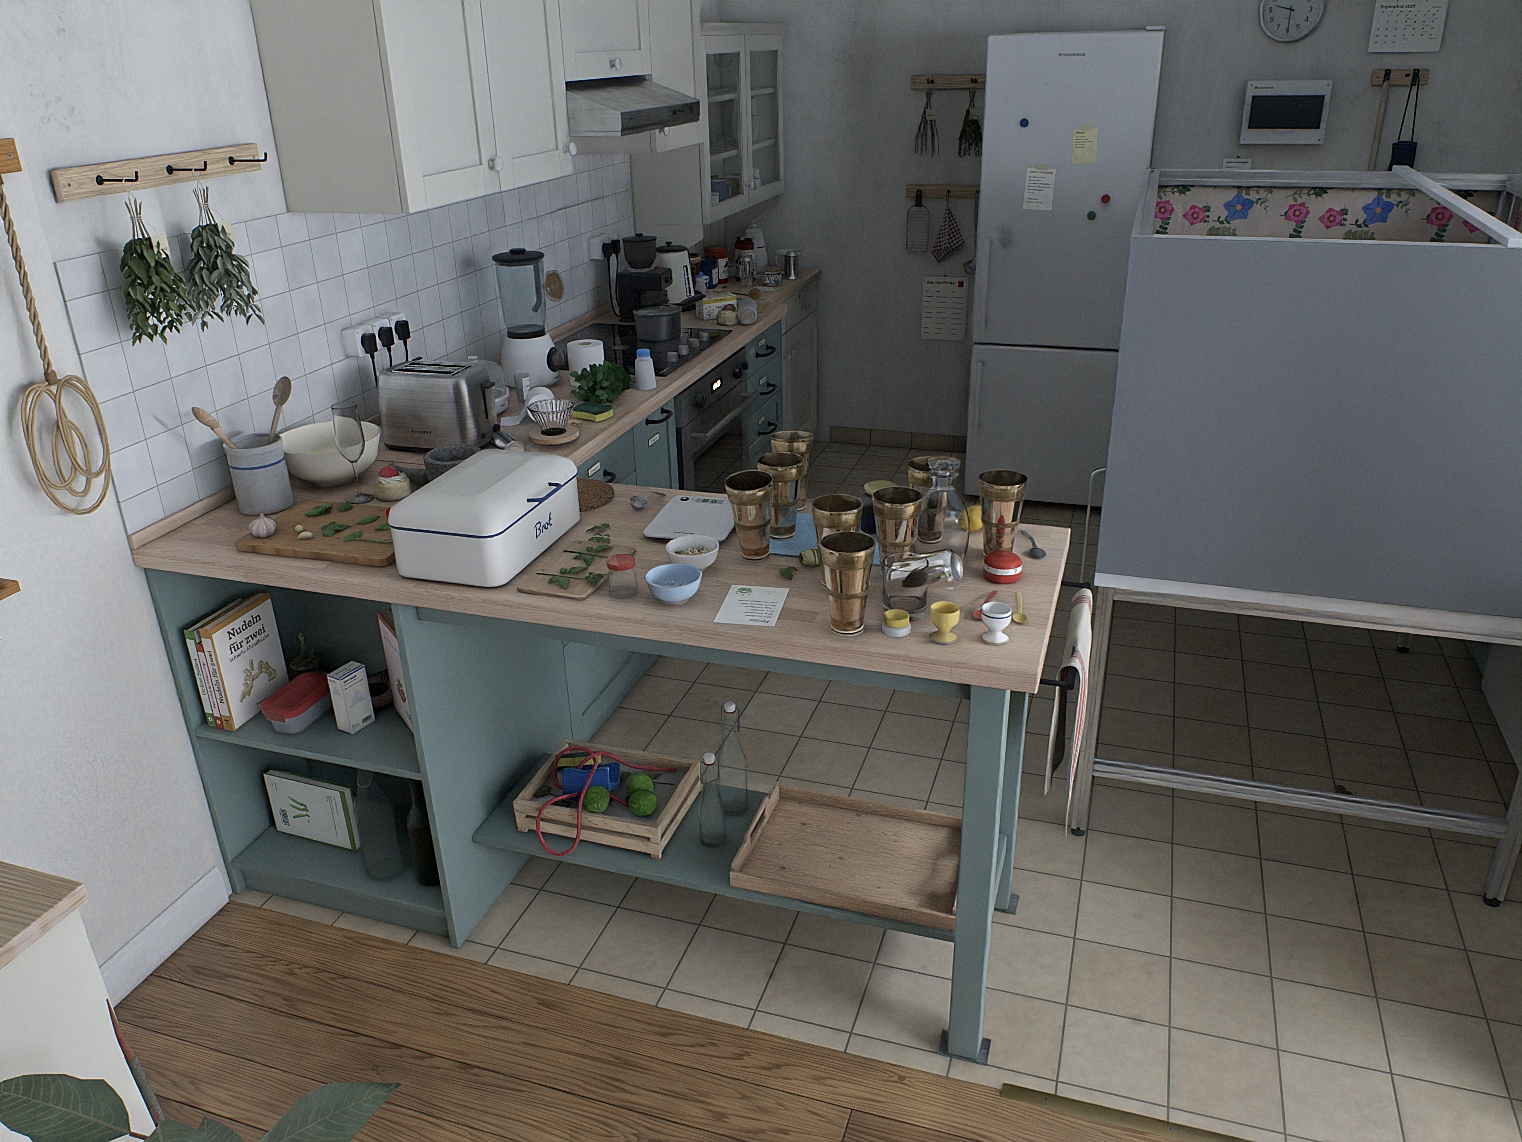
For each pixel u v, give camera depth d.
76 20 2.072
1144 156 4.086
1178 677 3.504
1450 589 2.294
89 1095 1.141
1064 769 3.085
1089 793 2.769
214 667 2.443
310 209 2.618
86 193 2.105
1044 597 2.011
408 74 2.480
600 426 2.976
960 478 5.117
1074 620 2.084
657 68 3.672
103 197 2.171
